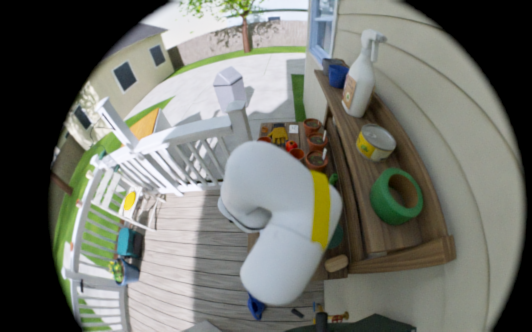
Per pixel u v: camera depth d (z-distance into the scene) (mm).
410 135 294
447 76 111
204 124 866
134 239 1291
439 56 98
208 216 1588
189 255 1413
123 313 939
